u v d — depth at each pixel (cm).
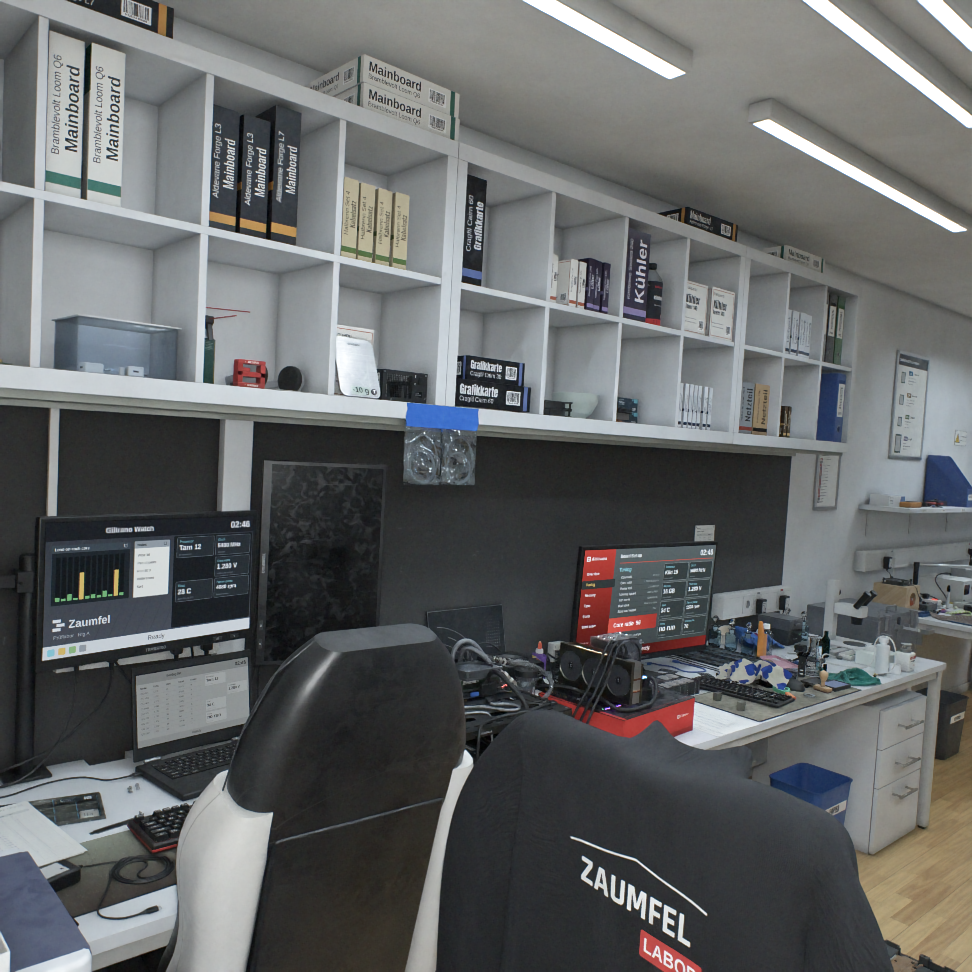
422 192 244.0
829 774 349.5
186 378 197.5
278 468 228.5
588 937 108.5
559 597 322.0
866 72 222.1
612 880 104.9
